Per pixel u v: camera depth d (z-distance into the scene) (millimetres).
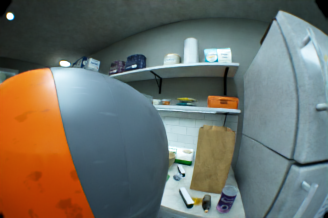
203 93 925
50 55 1418
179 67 796
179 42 1029
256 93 486
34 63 1434
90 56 1843
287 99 206
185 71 862
